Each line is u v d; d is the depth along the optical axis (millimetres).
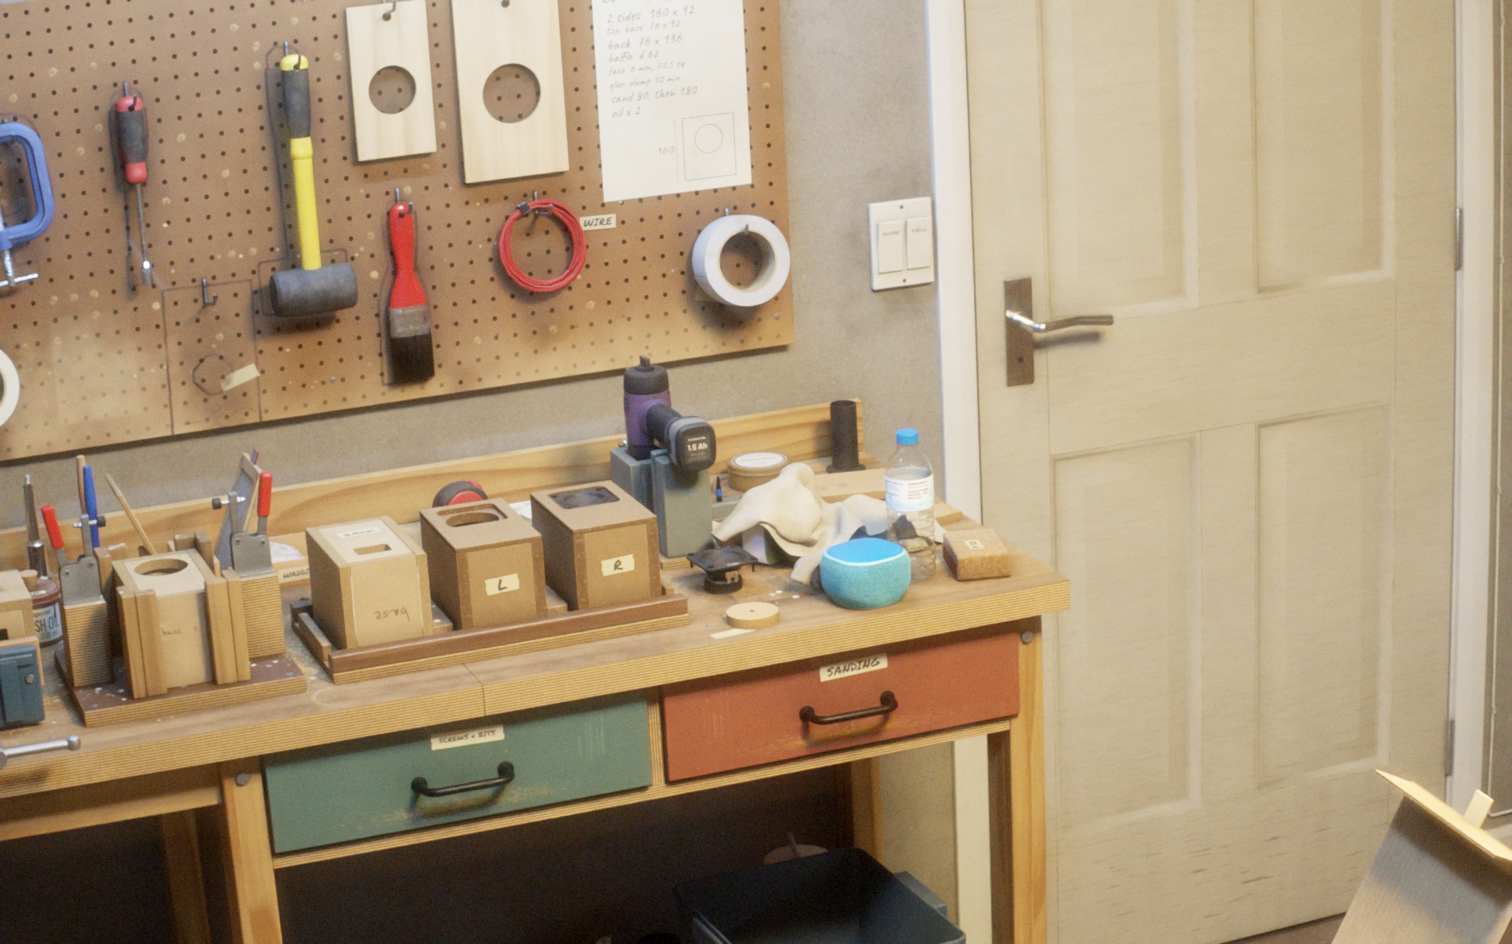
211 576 3360
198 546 3450
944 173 4099
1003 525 4281
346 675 3369
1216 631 4457
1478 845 2314
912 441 3570
